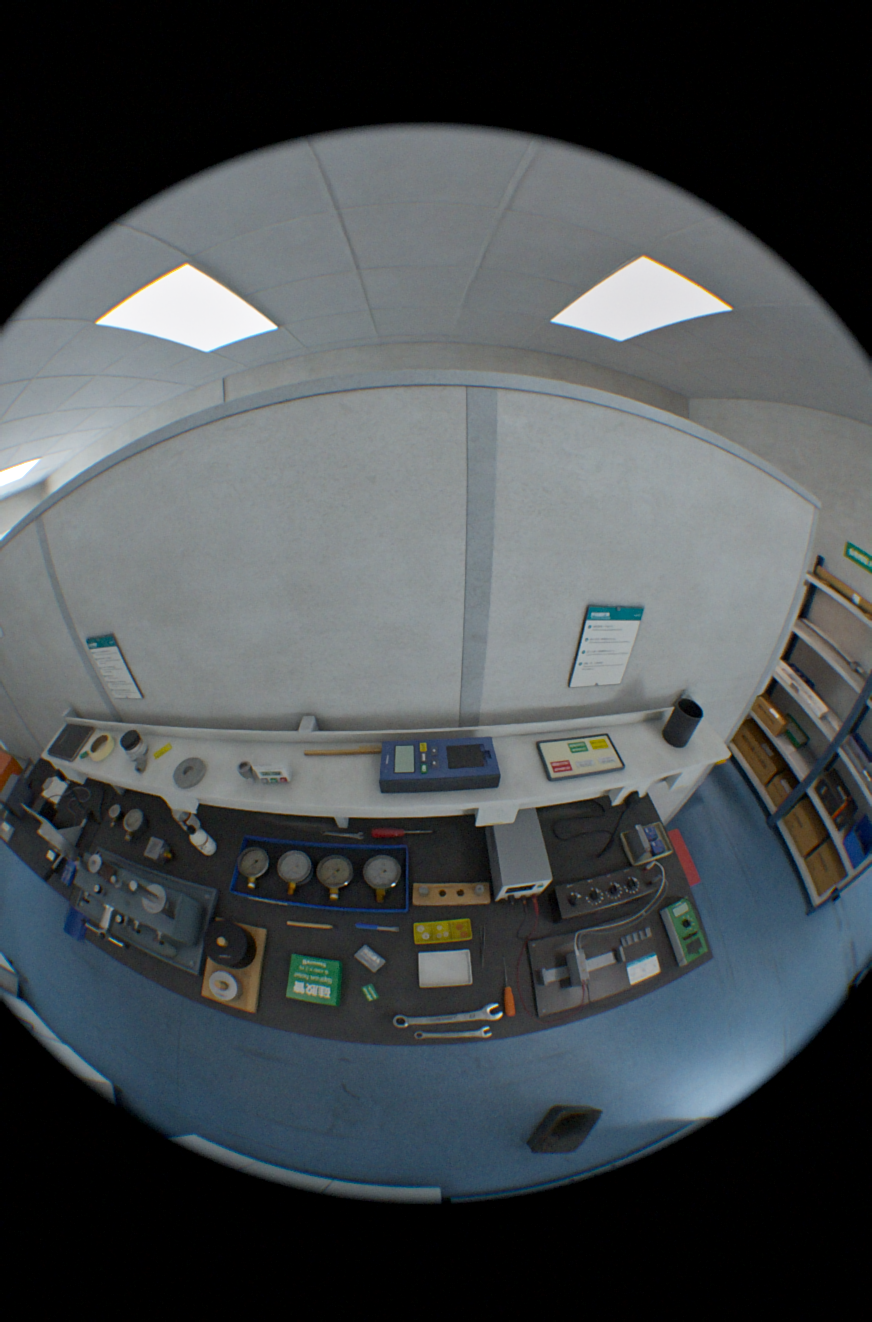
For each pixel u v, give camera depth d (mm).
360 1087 557
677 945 507
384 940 679
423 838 953
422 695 763
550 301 1053
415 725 816
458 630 672
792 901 786
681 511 518
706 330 691
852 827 609
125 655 667
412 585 615
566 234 392
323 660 701
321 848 905
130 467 418
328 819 1006
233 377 1965
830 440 600
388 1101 494
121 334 556
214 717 792
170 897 575
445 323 1568
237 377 1974
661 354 1304
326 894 779
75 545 479
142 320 550
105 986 559
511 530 559
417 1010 509
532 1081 545
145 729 727
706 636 694
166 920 514
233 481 479
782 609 641
